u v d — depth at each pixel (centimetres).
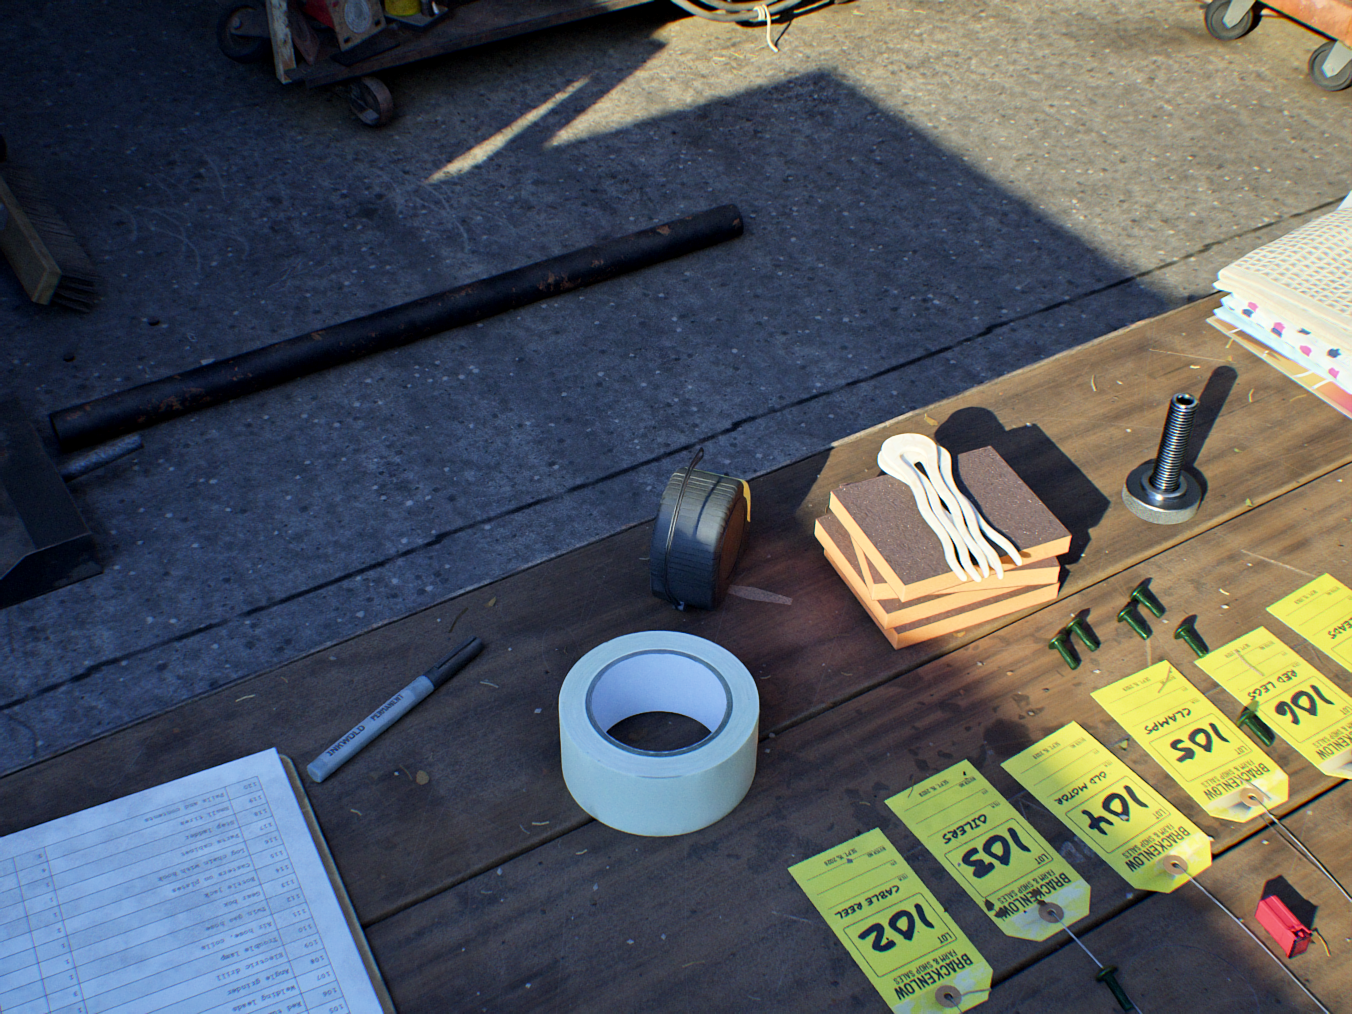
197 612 230.0
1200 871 95.0
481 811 97.6
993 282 293.6
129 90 344.0
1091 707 104.3
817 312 286.0
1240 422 126.1
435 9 330.8
